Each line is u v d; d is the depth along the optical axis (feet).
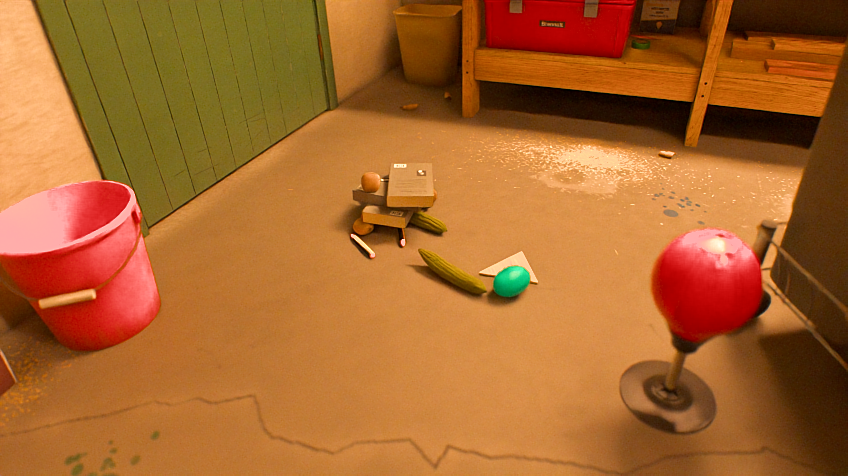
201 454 2.763
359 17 7.082
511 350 3.304
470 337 3.411
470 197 4.885
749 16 6.416
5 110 3.326
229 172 5.384
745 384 3.004
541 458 2.680
